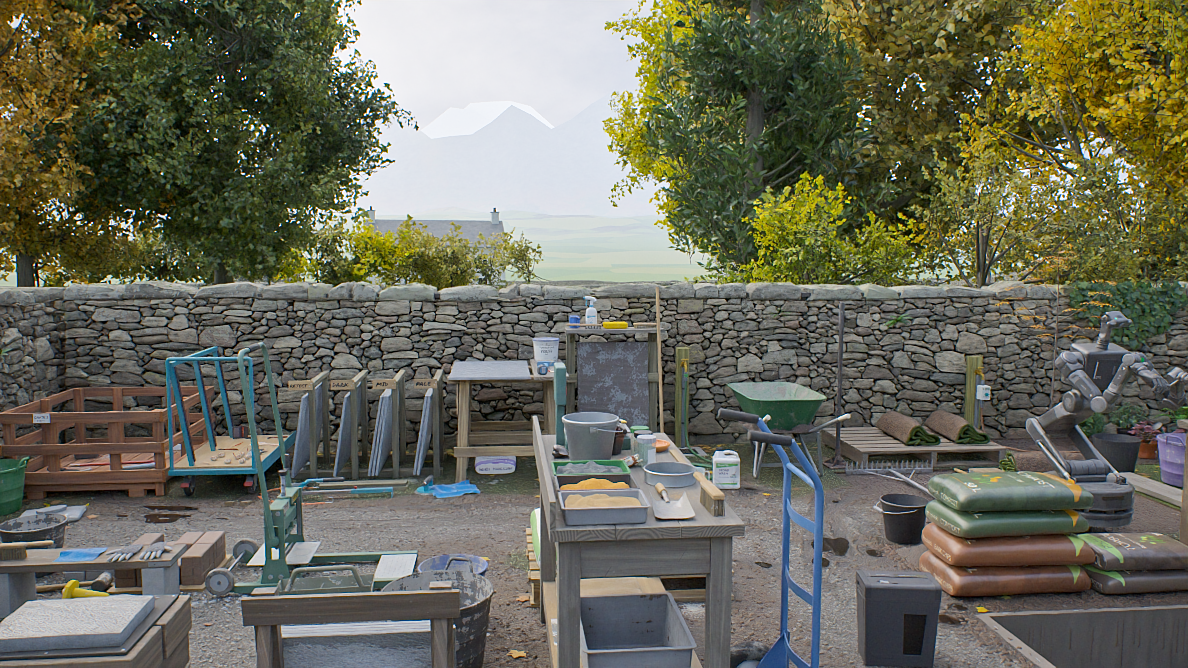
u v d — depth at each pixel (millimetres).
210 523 5574
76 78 28589
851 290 7972
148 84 29394
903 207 23619
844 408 8000
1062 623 4251
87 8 29789
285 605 2737
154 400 7378
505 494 6247
